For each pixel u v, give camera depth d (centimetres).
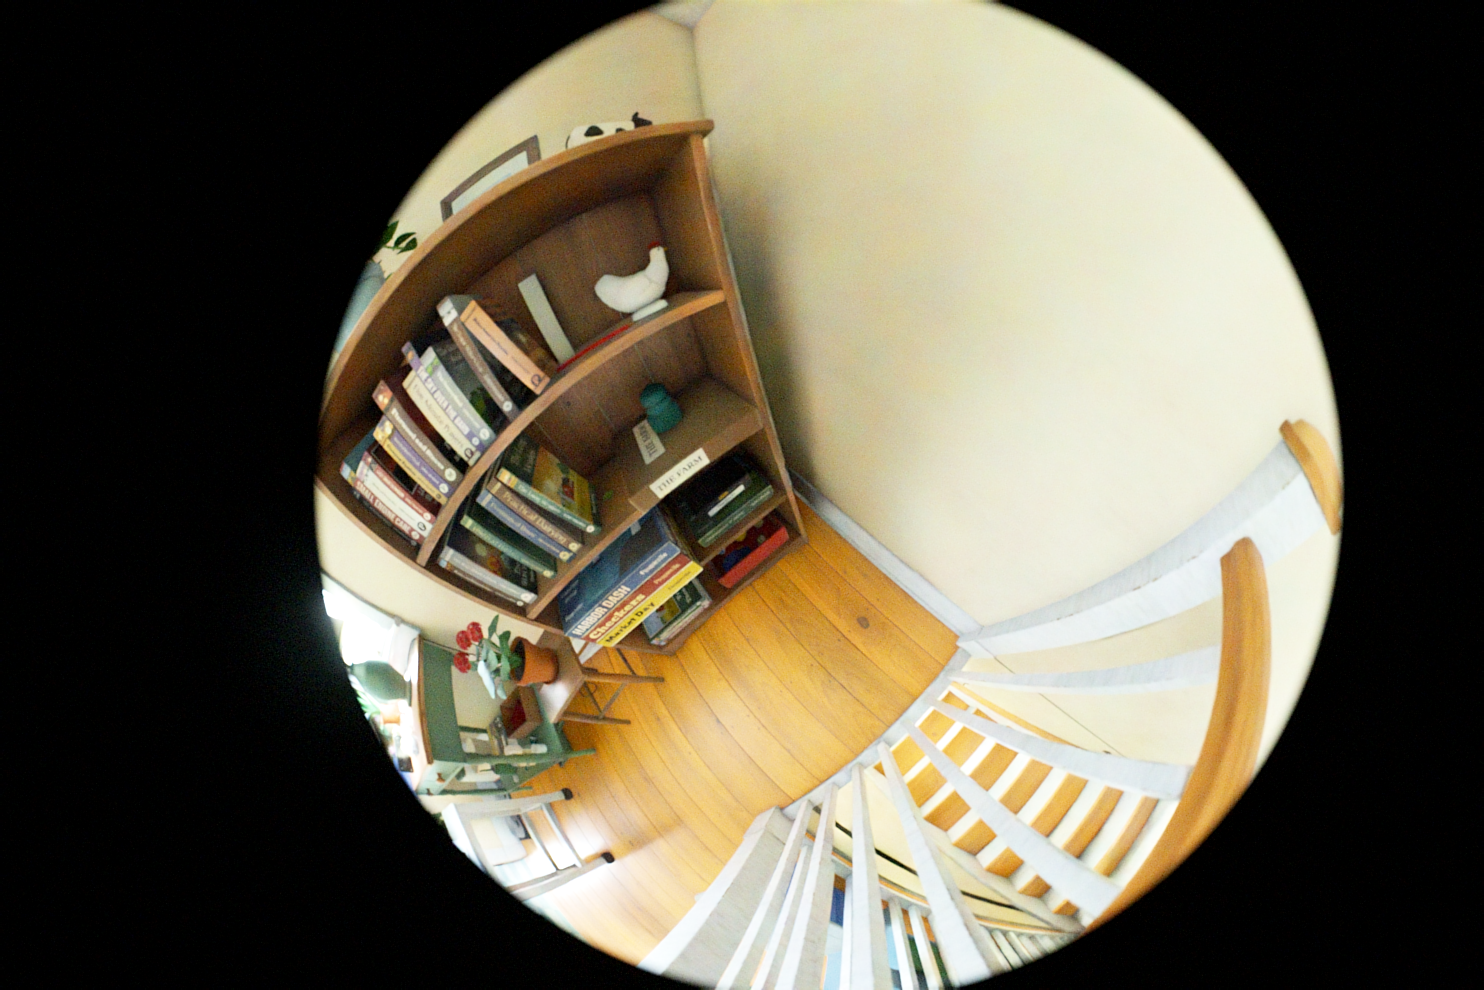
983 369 28.0
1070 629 31.0
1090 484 23.4
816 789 48.8
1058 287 14.4
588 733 51.1
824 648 81.9
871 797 85.7
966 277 21.3
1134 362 12.2
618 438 49.0
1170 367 8.8
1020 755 89.9
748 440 72.9
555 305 24.1
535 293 16.1
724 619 89.4
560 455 40.9
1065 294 14.3
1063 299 14.9
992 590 54.1
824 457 81.0
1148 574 16.3
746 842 26.1
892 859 33.5
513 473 21.4
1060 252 11.7
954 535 54.5
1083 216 7.3
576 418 40.6
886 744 57.2
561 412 36.9
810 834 38.0
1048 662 48.5
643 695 68.1
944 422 38.9
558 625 36.0
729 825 37.4
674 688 71.6
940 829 66.7
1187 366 7.0
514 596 25.5
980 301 22.3
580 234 18.6
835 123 11.9
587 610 39.4
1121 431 16.9
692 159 13.1
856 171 17.6
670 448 44.1
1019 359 23.3
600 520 41.0
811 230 29.5
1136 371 12.4
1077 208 7.1
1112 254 7.8
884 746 54.1
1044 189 7.9
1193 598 9.1
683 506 70.7
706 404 51.6
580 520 34.9
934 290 25.4
